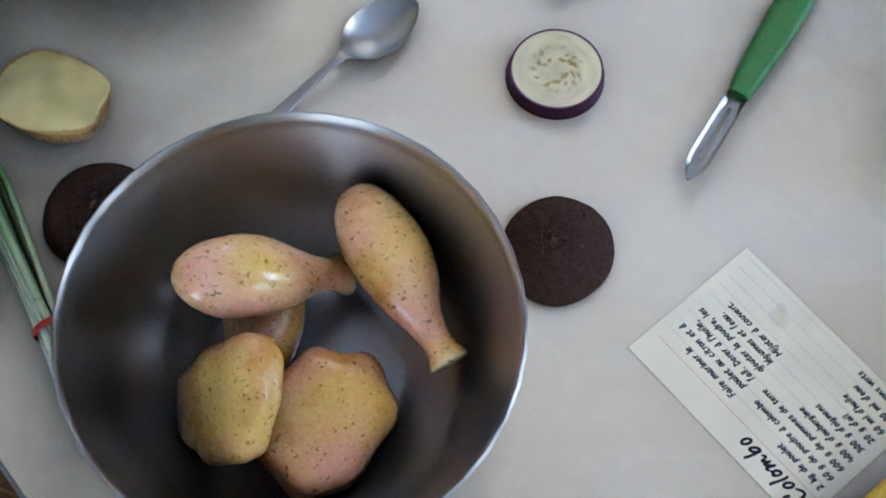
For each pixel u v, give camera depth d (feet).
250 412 2.906
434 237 3.212
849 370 3.270
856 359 3.279
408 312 3.097
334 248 3.312
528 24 3.597
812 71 3.549
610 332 3.306
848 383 3.259
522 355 2.938
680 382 3.260
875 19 3.601
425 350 3.114
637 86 3.534
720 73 3.547
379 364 3.167
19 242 3.349
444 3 3.619
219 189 3.225
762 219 3.407
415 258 3.102
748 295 3.335
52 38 3.584
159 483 3.015
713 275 3.356
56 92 3.423
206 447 3.001
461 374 3.156
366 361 3.147
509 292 3.036
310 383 3.088
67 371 2.967
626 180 3.443
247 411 2.909
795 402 3.243
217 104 3.517
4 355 3.287
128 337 3.168
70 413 2.905
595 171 3.452
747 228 3.398
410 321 3.102
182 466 3.100
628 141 3.480
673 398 3.250
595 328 3.309
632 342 3.297
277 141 3.183
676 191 3.433
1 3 3.620
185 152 3.132
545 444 3.212
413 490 3.019
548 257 3.313
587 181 3.442
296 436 3.028
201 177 3.188
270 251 3.034
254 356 2.927
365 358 3.152
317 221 3.300
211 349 3.024
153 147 3.476
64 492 3.174
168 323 3.234
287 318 3.165
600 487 3.177
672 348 3.289
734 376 3.265
